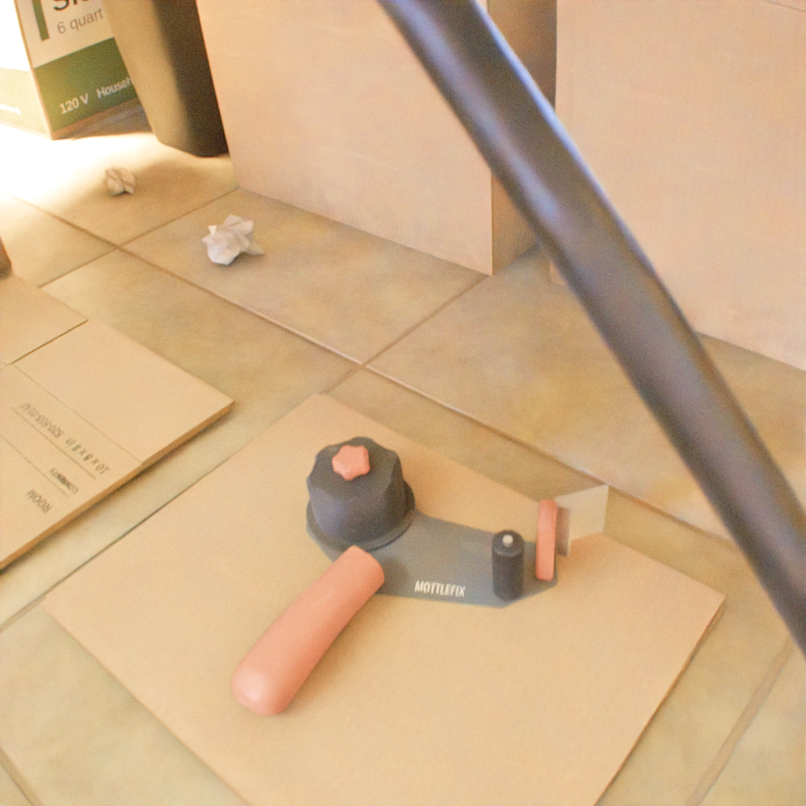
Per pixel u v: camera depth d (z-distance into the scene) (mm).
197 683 518
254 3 910
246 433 720
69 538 640
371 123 890
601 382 729
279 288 913
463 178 841
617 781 450
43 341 846
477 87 124
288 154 1024
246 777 466
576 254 128
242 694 481
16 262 1032
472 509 613
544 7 770
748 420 134
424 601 551
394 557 580
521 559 514
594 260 127
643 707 476
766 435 655
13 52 1312
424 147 855
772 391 697
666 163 700
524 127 124
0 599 596
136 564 602
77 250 1038
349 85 881
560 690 491
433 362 777
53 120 1375
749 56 593
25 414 749
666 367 129
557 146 126
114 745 496
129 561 605
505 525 597
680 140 678
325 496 570
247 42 957
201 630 550
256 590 572
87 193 1183
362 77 860
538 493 630
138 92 1247
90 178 1228
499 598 542
